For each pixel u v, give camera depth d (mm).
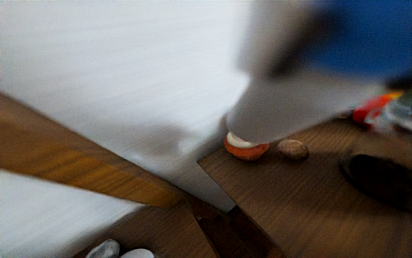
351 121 237
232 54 173
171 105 161
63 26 85
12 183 113
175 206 212
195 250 158
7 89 85
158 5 106
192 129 205
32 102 95
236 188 173
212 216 391
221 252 351
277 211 140
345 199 136
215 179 193
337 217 125
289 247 114
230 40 161
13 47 79
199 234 171
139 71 123
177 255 157
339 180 154
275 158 202
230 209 703
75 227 176
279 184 165
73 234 180
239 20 153
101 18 92
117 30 100
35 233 148
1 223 124
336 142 203
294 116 51
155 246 170
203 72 163
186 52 138
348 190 143
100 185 114
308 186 155
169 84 146
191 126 201
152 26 111
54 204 143
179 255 157
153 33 114
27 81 88
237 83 209
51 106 101
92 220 186
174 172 238
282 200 148
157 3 105
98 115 123
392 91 293
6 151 70
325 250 108
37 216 139
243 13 152
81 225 180
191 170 268
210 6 128
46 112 102
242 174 190
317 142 212
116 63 110
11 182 112
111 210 198
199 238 167
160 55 126
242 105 73
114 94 121
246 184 175
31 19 77
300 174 171
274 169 186
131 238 185
